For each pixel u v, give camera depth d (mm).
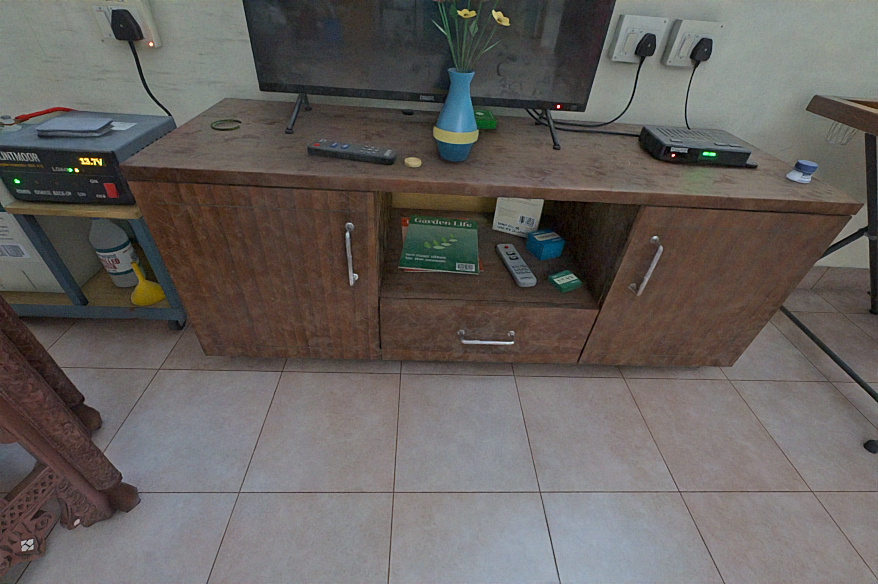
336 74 847
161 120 964
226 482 800
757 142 1147
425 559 719
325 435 894
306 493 794
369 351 966
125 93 1014
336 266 805
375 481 822
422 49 824
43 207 849
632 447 924
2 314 654
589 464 883
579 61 847
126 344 1059
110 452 831
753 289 880
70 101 1022
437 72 851
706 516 813
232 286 828
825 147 1163
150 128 917
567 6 785
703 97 1065
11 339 679
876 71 1039
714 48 965
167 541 713
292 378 1010
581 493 832
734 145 848
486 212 1236
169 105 1035
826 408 1053
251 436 880
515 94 884
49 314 1025
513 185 707
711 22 931
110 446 841
